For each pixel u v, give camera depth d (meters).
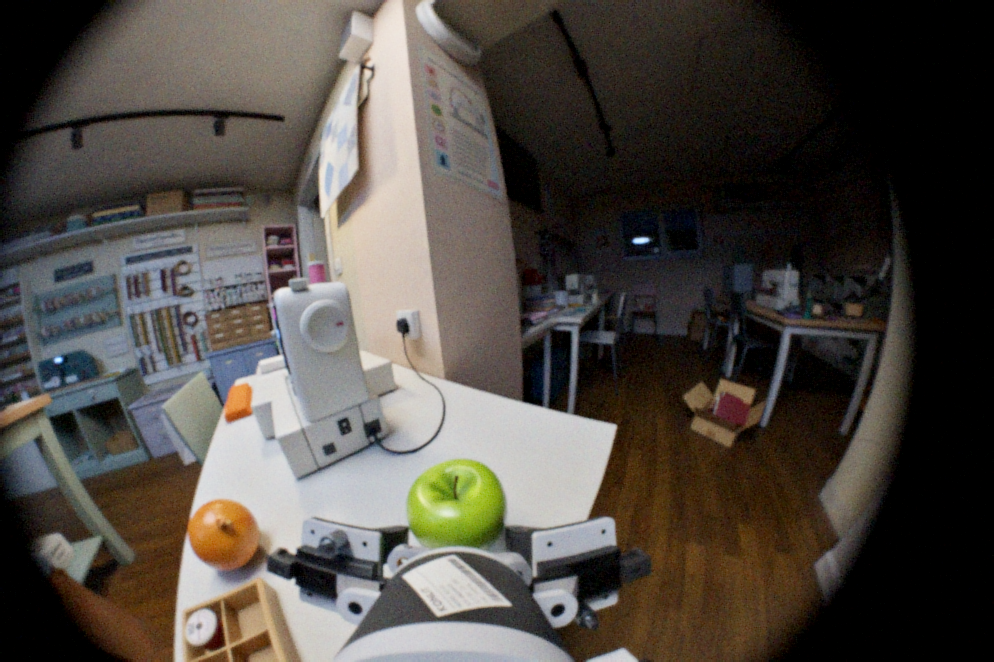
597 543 0.067
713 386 1.183
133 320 1.006
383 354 0.897
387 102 0.558
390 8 0.410
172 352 1.324
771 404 0.553
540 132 1.617
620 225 2.984
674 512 0.519
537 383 1.741
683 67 0.488
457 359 0.672
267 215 1.917
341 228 0.996
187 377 1.440
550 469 0.256
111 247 0.777
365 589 0.053
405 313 0.661
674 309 2.573
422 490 0.138
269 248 1.727
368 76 0.605
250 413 0.462
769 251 1.253
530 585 0.056
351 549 0.073
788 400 0.595
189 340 1.453
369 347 0.993
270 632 0.058
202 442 0.363
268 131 1.089
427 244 0.569
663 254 2.575
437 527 0.110
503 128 1.590
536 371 1.729
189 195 1.278
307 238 1.839
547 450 0.294
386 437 0.380
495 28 0.509
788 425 0.464
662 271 2.608
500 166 0.809
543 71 0.898
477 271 0.718
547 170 2.394
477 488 0.133
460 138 0.627
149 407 0.947
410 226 0.605
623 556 0.057
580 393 1.712
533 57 0.794
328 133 0.821
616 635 0.223
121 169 0.534
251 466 0.280
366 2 0.413
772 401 0.549
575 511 0.184
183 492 0.726
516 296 0.911
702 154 1.279
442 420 0.413
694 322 2.206
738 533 0.275
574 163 2.150
